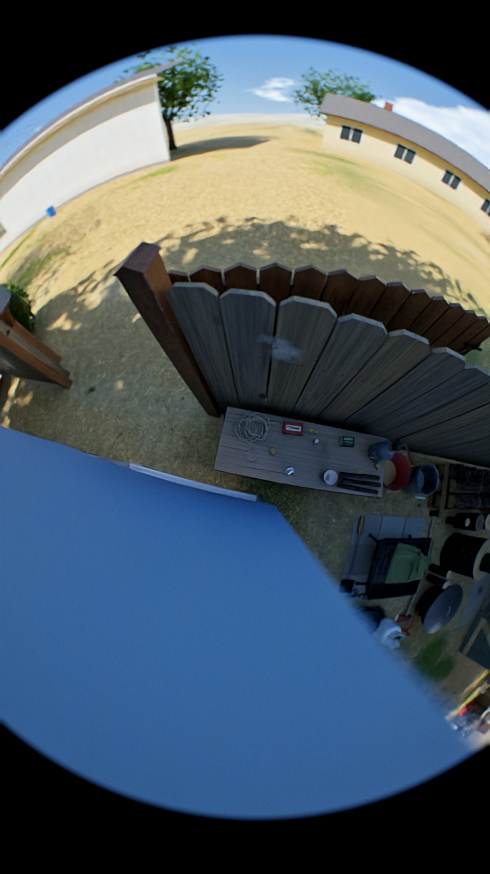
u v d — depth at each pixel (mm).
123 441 1612
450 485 1301
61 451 549
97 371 1753
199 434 1635
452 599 1043
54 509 142
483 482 1328
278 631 83
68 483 247
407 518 1484
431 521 1459
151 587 99
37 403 1686
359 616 98
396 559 1180
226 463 1141
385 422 1111
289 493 1543
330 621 94
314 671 52
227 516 390
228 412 1199
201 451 1608
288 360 755
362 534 1467
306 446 1162
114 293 1976
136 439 1617
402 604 1309
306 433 1177
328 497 1540
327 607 112
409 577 1130
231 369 912
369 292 621
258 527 348
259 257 2068
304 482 1122
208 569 148
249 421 1175
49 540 92
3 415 1659
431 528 1438
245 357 793
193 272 563
